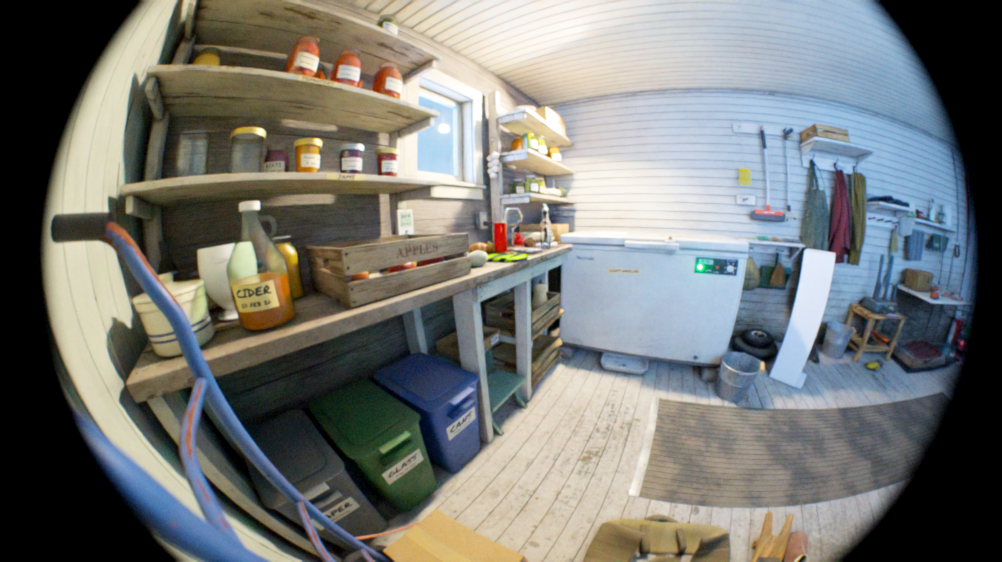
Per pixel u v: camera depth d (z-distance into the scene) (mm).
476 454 886
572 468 784
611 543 387
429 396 712
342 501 341
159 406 110
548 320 1401
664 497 545
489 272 796
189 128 297
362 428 535
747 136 1296
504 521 548
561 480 727
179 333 122
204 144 358
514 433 1019
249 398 500
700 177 1591
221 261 306
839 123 741
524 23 899
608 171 1967
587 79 1530
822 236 1020
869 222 752
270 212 593
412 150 1025
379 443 497
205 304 250
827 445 369
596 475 730
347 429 519
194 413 90
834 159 880
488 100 1400
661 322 1342
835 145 754
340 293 472
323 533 276
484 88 1402
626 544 366
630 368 1414
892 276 615
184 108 232
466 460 823
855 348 771
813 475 288
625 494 609
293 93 422
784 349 974
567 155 2114
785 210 1253
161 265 268
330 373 784
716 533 284
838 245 918
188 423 75
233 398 451
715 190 1545
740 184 1424
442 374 841
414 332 1028
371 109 642
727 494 448
